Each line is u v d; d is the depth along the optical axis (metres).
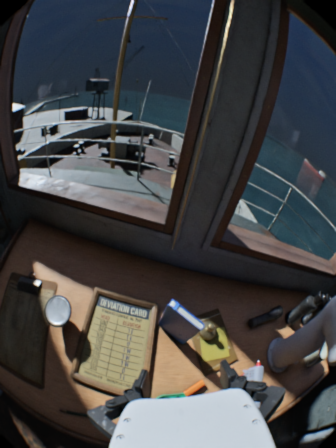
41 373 0.226
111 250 0.563
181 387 0.306
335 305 0.197
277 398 0.060
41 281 0.405
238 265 0.528
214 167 0.348
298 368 0.317
